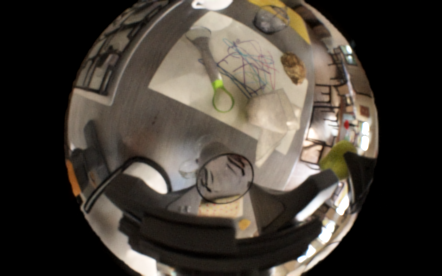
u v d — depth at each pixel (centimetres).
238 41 20.6
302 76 23.8
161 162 21.7
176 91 19.9
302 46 25.9
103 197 6.3
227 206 27.0
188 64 19.3
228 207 27.2
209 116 22.7
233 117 23.9
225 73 21.6
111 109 16.1
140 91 17.8
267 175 30.0
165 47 17.0
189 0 12.6
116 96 15.9
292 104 26.1
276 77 24.9
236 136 25.0
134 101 17.8
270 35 22.1
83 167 7.0
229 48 20.5
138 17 9.1
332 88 108.4
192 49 18.7
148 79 17.7
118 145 18.1
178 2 11.6
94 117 14.1
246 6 17.5
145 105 18.7
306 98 29.5
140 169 17.2
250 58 22.2
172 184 23.2
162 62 17.7
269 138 26.6
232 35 19.8
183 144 22.3
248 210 31.3
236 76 22.3
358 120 181.0
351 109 100.2
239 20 19.0
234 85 22.6
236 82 22.6
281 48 23.8
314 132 168.9
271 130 25.7
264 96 23.7
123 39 11.1
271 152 28.2
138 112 18.5
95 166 13.2
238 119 24.3
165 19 14.0
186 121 21.7
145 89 18.0
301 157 167.7
